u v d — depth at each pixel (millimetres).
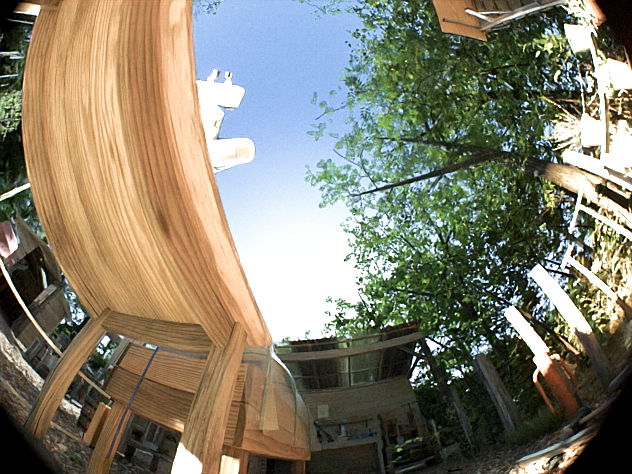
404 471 1335
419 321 2878
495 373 1014
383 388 3020
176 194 241
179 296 334
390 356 3089
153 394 285
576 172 746
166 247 210
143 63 150
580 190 370
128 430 536
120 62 120
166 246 210
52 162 210
